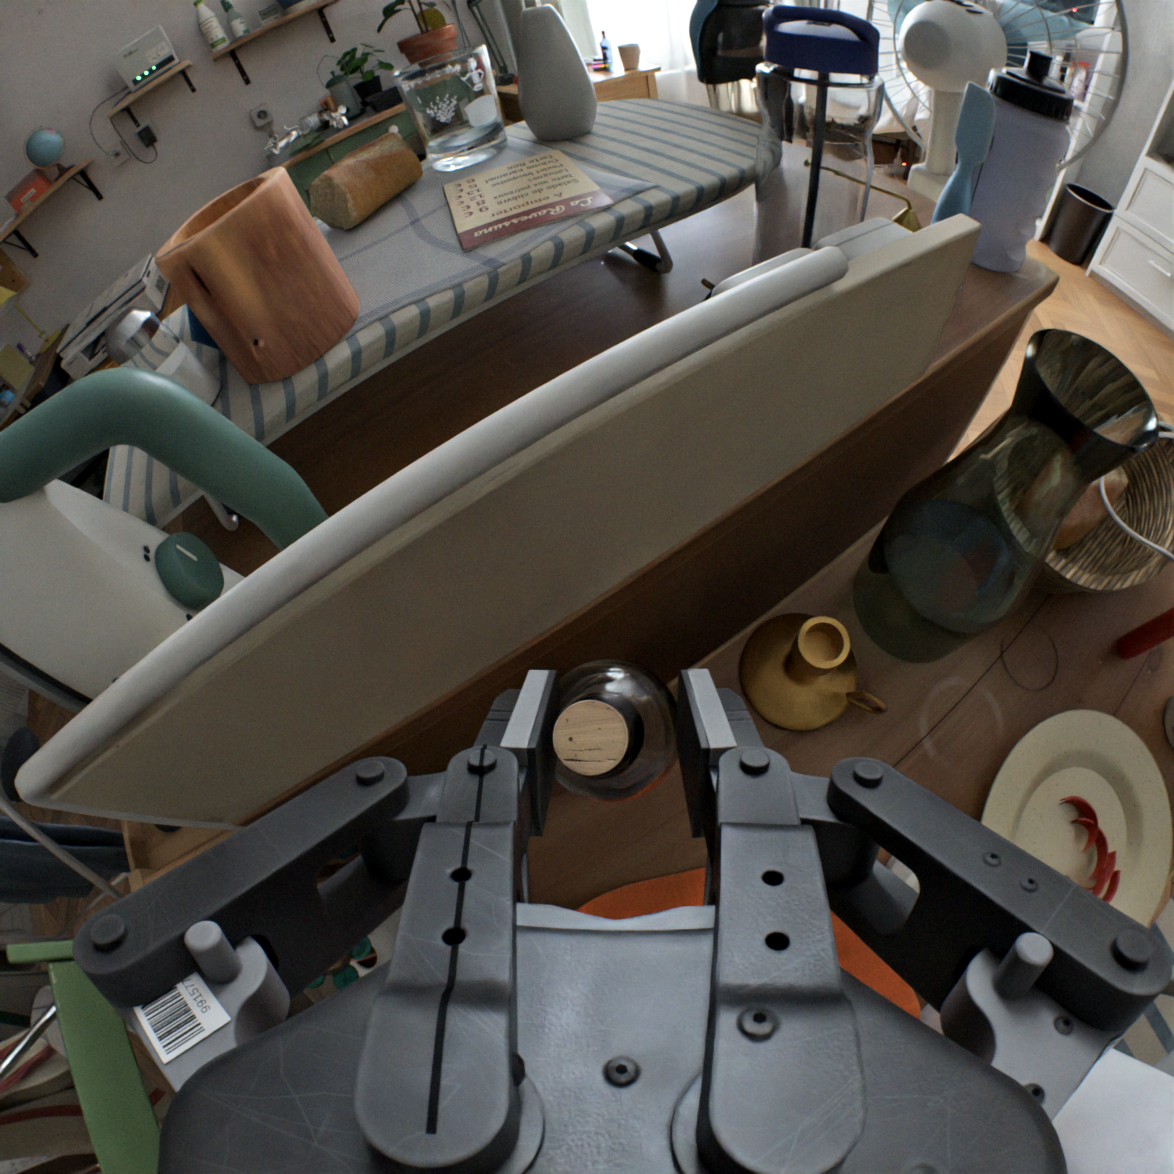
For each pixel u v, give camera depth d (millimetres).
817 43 156
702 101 1946
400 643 190
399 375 371
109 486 259
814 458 274
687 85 1867
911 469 478
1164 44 583
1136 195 976
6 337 1154
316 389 252
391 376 373
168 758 158
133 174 1111
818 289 165
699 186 278
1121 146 1024
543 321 367
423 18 1089
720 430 199
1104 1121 55
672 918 51
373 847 74
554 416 147
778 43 169
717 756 86
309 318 238
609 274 384
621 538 222
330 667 176
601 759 96
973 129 211
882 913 61
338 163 320
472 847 56
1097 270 1338
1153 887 169
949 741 276
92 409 119
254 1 894
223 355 293
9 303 967
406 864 76
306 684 175
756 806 67
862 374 231
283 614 147
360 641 175
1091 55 848
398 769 80
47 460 116
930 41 298
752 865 51
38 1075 203
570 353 343
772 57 179
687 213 296
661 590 316
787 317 166
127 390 126
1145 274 1134
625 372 149
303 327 238
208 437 155
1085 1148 52
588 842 298
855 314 186
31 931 941
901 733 287
